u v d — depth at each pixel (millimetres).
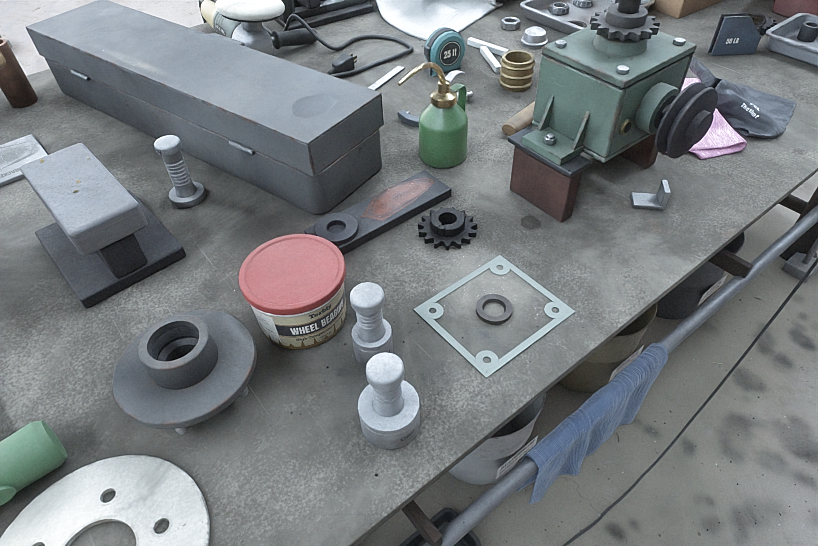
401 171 901
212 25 1241
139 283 743
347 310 700
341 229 783
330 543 508
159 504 531
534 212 822
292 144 751
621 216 811
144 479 548
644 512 1298
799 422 1445
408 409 558
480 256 761
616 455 1396
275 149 783
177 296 724
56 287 741
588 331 667
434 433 581
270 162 811
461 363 640
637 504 1311
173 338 587
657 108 698
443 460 560
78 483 547
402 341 664
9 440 533
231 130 821
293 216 830
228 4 1074
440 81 830
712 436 1425
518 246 773
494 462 1248
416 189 842
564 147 748
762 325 1666
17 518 525
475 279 731
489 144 949
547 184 788
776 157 901
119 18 1039
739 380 1537
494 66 1122
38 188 704
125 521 521
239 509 531
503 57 1052
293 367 643
